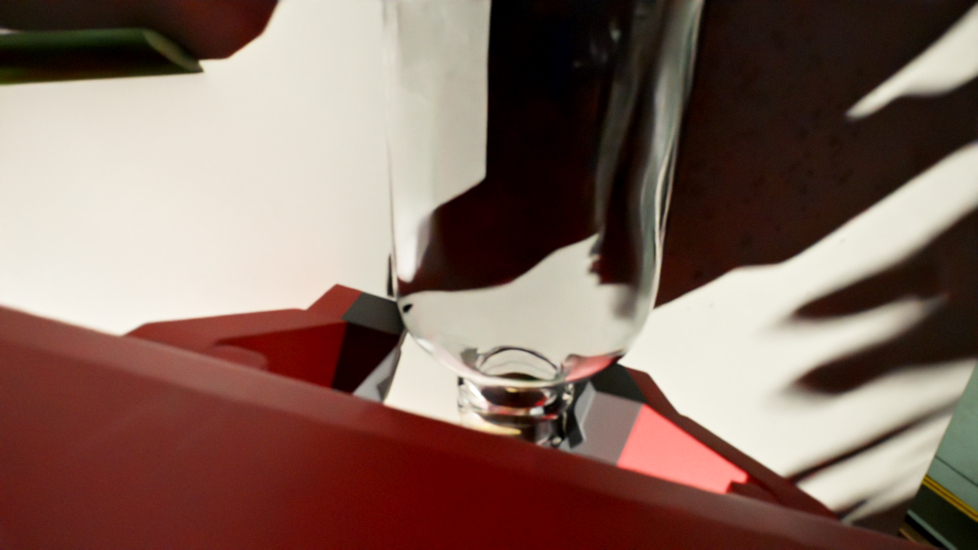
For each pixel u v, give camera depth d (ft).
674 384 0.377
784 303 0.367
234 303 0.279
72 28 0.215
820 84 0.302
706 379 0.382
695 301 0.349
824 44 0.292
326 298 0.236
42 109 0.224
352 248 0.281
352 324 0.220
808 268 0.359
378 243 0.283
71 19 0.214
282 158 0.254
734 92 0.292
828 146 0.321
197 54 0.228
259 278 0.276
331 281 0.286
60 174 0.236
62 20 0.213
